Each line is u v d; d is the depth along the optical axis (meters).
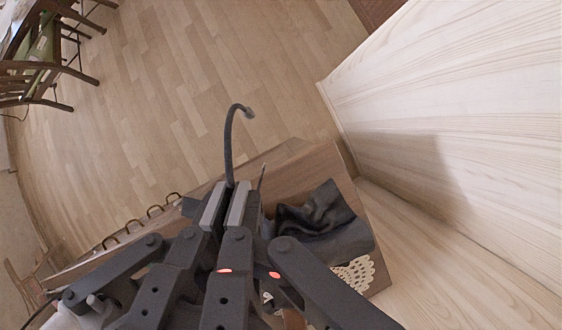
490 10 0.150
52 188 1.195
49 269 1.135
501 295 0.202
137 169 1.212
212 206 0.097
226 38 1.150
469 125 0.312
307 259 0.067
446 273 0.372
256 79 1.184
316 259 0.066
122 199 1.229
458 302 0.277
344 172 0.395
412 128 0.530
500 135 0.238
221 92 1.184
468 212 0.395
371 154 0.944
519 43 0.131
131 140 1.191
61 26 0.724
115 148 1.191
